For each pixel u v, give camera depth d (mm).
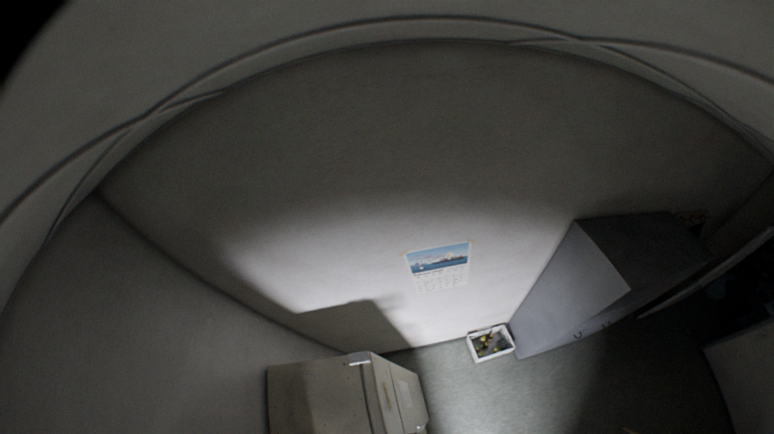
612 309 986
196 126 232
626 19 54
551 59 311
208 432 416
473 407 1967
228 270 656
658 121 468
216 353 622
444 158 546
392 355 2298
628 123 486
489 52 295
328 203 576
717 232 1615
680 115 430
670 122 466
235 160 355
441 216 749
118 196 208
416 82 342
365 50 249
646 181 761
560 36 146
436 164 559
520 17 111
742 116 147
